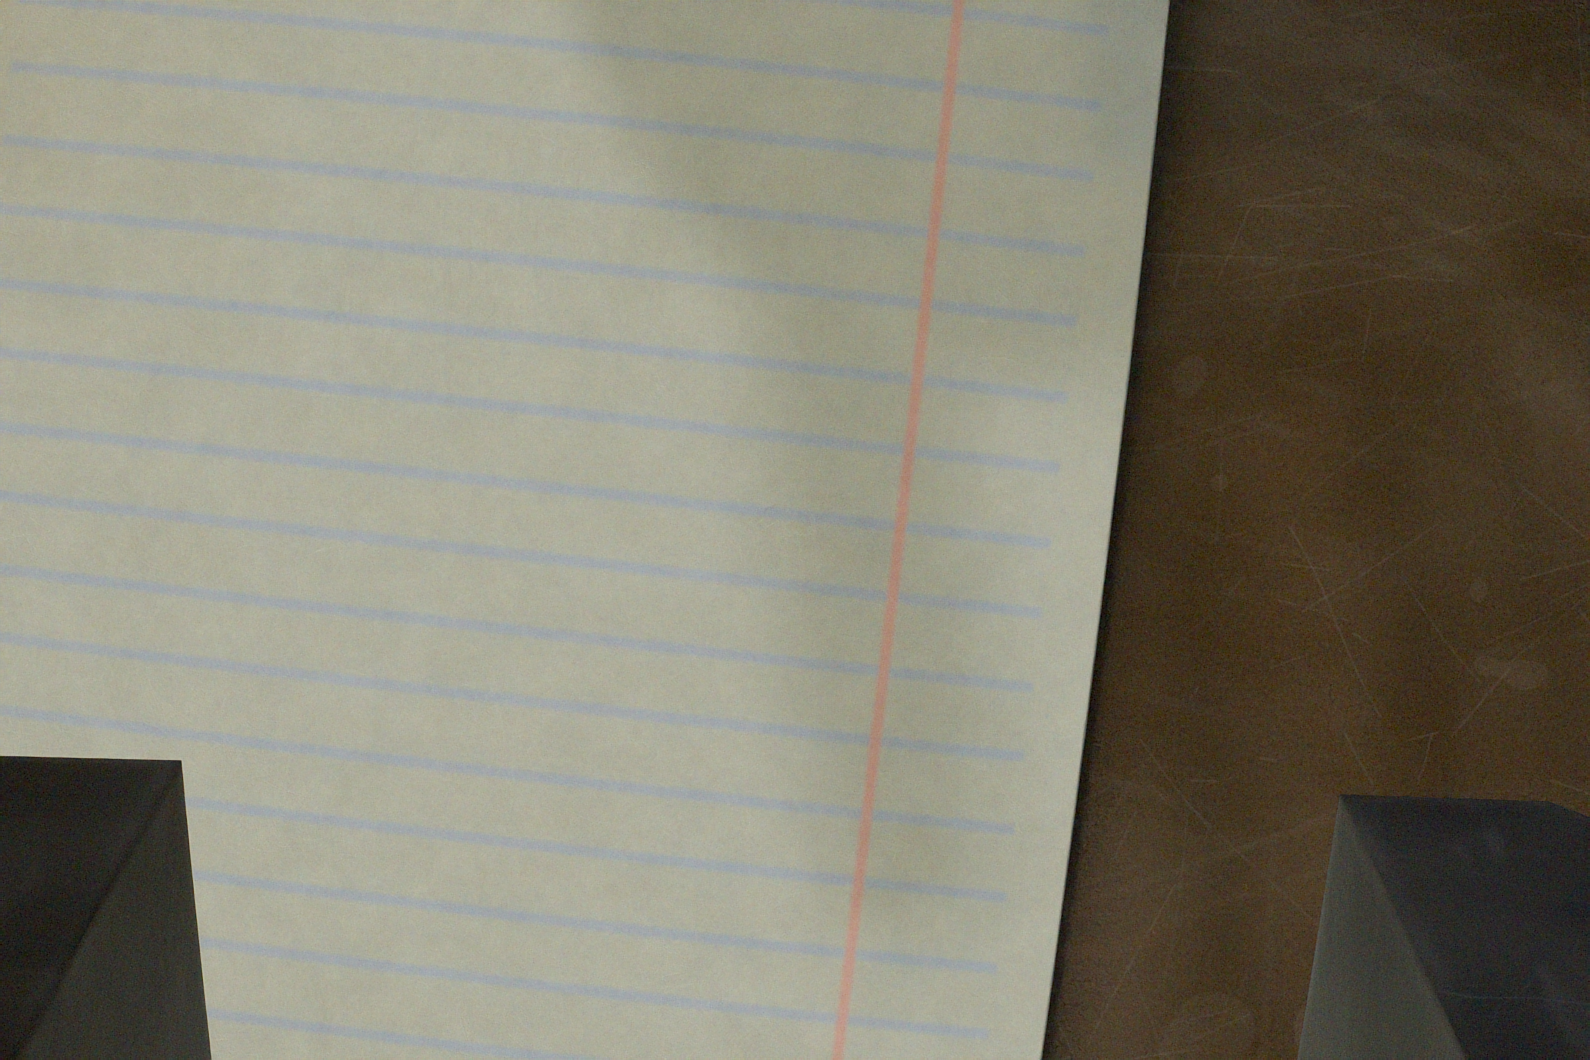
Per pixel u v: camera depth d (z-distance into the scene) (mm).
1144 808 271
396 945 266
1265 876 272
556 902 266
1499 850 91
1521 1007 79
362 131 259
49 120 259
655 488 262
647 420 262
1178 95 264
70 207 260
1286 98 264
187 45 258
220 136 259
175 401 262
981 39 258
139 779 93
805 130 259
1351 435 267
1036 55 258
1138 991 273
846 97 259
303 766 265
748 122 259
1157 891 272
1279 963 272
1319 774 271
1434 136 265
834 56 258
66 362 261
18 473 262
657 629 263
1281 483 268
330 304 261
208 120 259
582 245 260
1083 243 260
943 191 260
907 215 260
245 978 267
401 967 267
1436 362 267
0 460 262
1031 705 264
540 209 260
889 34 258
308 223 260
